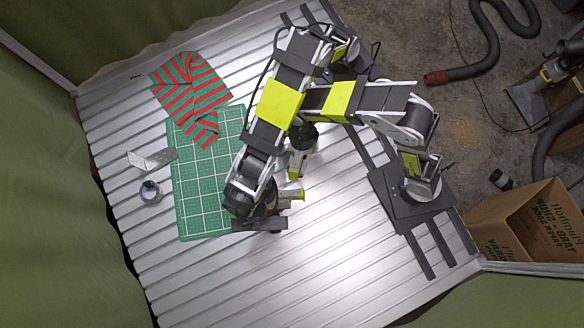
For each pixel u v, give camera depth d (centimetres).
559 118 148.9
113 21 89.7
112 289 77.5
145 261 93.1
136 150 101.0
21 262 54.3
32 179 67.1
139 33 100.4
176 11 98.7
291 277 91.9
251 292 91.2
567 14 190.0
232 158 98.6
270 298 92.0
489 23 180.9
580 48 124.8
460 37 185.9
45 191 70.3
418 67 182.0
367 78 58.8
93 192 92.1
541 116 168.5
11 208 58.1
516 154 171.4
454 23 187.9
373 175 94.8
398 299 90.4
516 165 170.2
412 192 85.3
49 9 77.1
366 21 188.2
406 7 190.1
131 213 97.1
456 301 82.8
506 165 170.3
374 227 95.1
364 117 56.6
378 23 187.9
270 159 67.3
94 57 100.3
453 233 95.0
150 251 94.4
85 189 88.5
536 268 66.8
